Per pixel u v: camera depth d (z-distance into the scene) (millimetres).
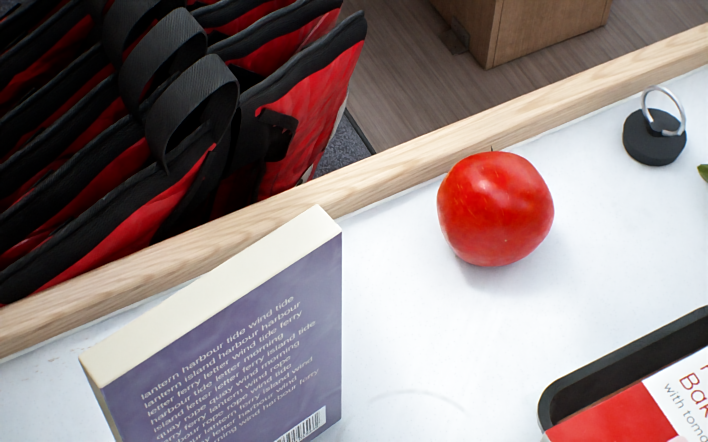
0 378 569
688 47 689
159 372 392
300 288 421
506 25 1843
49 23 716
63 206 607
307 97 672
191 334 388
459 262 614
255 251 405
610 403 516
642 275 610
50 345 581
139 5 573
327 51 680
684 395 519
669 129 655
